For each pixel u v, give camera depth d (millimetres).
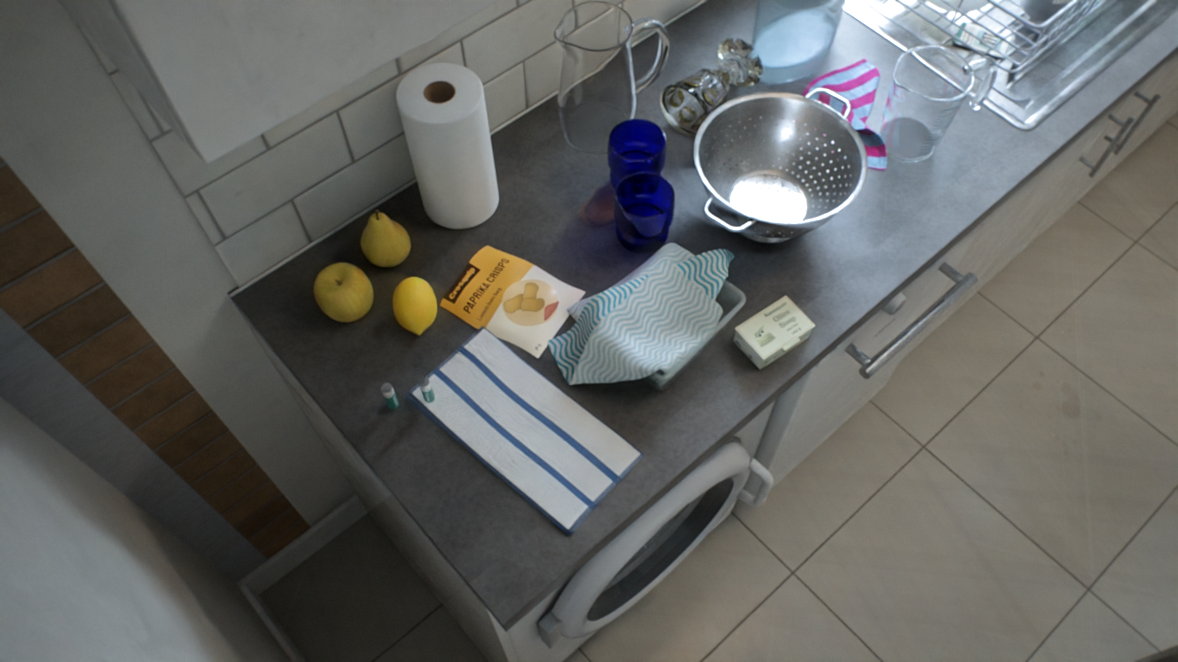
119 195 1079
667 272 1270
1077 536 2091
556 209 1394
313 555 2043
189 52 653
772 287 1329
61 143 984
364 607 1988
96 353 1221
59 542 933
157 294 1224
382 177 1363
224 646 1328
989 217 1687
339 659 1933
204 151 720
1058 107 1512
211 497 1639
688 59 1557
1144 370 2309
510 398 1231
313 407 1362
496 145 1456
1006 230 1919
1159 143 2688
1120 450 2199
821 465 2168
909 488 2143
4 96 909
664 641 1961
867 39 1588
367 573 2024
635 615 1988
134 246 1144
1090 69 1556
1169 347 2343
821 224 1278
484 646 1711
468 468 1183
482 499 1163
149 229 1142
